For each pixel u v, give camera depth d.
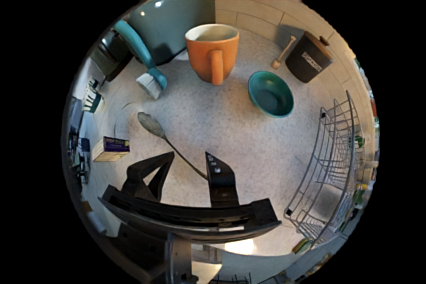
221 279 0.746
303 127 0.171
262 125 0.168
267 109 0.162
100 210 0.792
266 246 0.141
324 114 0.157
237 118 0.167
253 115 0.169
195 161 0.159
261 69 0.181
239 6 0.100
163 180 0.107
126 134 0.159
